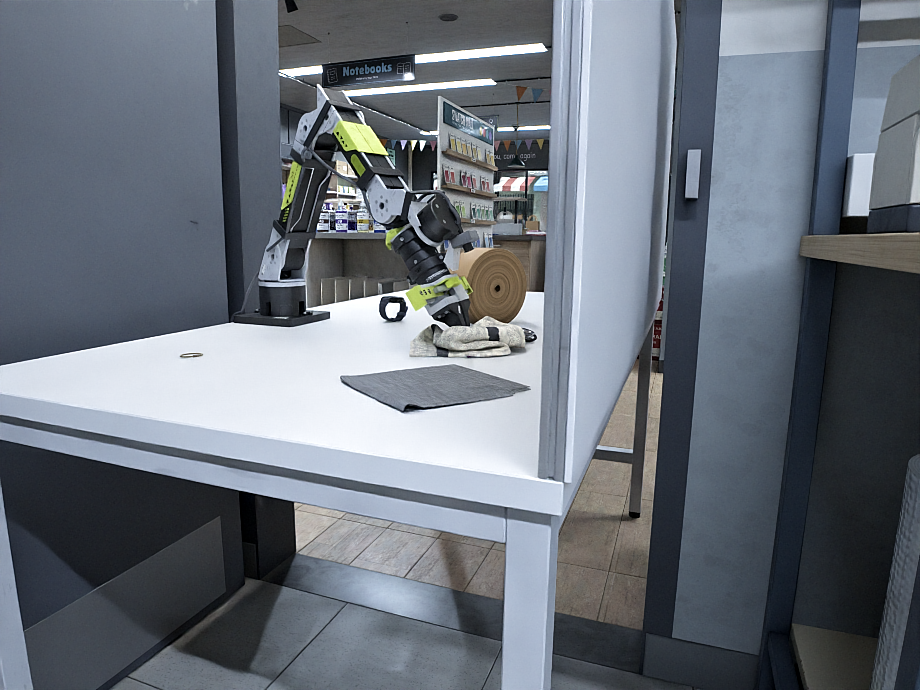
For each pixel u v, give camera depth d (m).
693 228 1.061
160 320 1.214
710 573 1.148
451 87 8.549
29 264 0.953
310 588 1.524
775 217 1.015
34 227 0.956
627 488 2.165
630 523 1.897
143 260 1.164
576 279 0.418
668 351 1.109
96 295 1.073
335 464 0.516
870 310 0.987
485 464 0.479
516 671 0.496
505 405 0.648
